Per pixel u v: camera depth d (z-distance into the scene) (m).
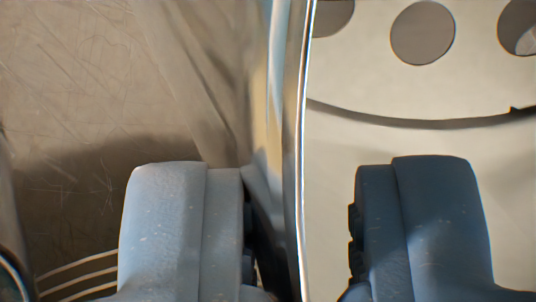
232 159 0.153
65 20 0.432
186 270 0.127
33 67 0.435
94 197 0.454
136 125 0.448
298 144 0.116
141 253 0.130
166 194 0.137
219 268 0.127
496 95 0.361
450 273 0.124
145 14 0.211
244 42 0.131
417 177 0.137
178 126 0.451
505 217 0.317
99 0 0.432
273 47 0.122
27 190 0.449
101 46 0.437
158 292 0.123
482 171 0.338
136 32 0.437
